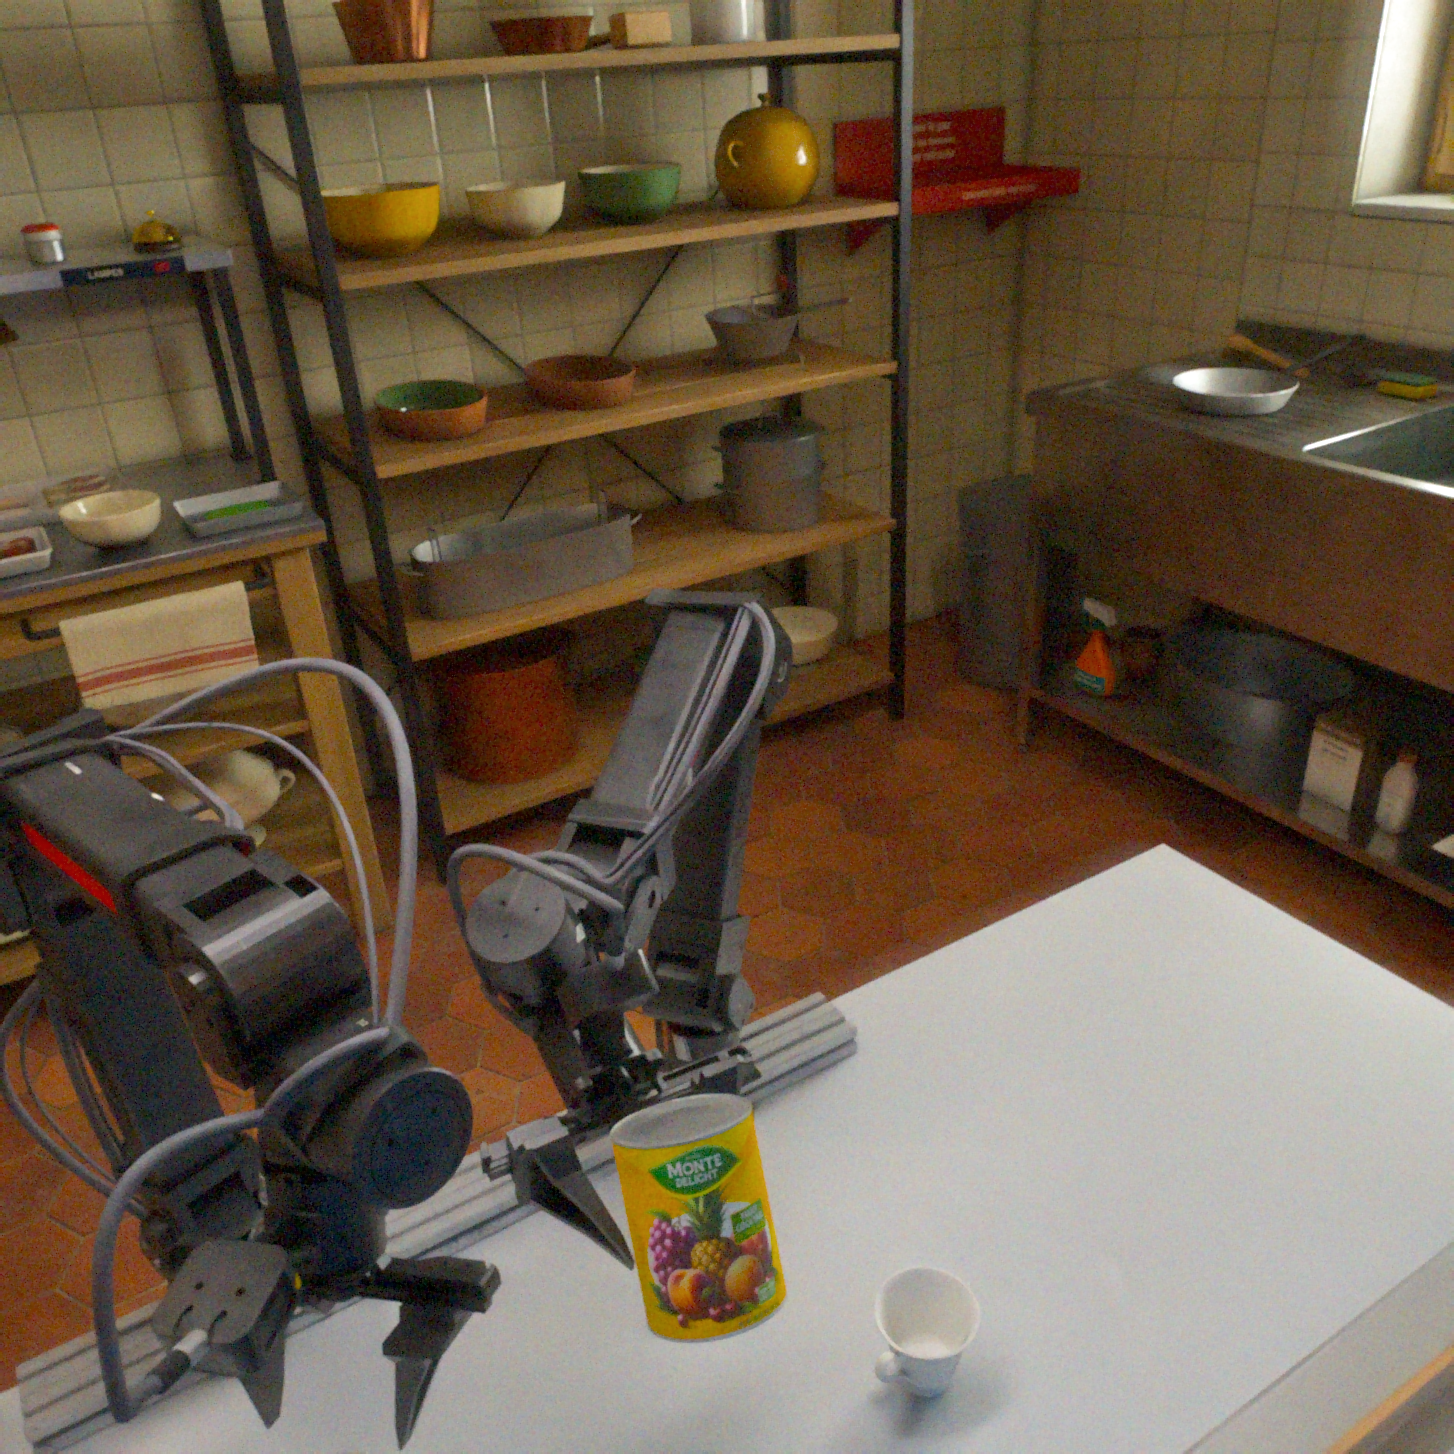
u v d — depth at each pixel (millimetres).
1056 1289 913
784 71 2957
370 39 2190
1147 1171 1003
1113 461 2600
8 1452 847
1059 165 3369
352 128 2553
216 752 2320
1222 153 2949
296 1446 840
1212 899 1309
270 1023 561
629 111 2836
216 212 2484
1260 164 2867
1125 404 2629
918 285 3434
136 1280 1913
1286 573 2323
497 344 2883
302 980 566
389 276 2243
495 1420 849
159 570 2112
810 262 3230
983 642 3448
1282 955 1225
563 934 726
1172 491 2493
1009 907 2610
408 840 584
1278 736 2681
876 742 3264
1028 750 3158
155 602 2091
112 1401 472
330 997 606
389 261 2335
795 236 3140
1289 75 2748
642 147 2883
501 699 2786
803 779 3112
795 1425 834
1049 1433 820
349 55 2500
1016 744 3208
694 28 2537
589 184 2567
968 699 3441
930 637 3810
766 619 859
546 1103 2192
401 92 2575
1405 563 2117
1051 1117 1058
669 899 998
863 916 2611
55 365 2441
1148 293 3244
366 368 2750
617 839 841
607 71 2776
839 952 2511
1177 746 2756
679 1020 1000
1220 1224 955
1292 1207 965
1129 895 1323
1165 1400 835
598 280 2951
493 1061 2291
